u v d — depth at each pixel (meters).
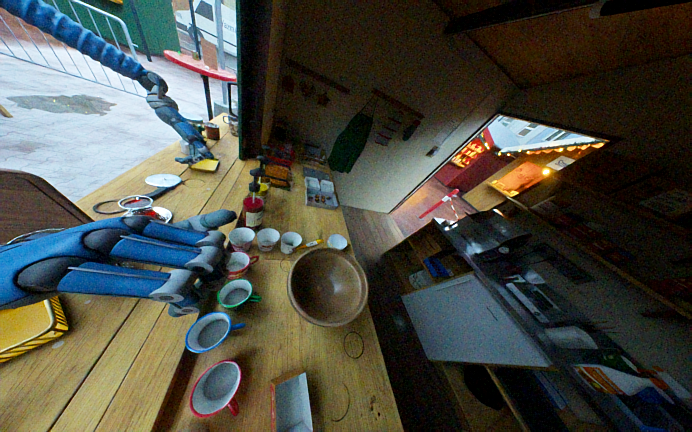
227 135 1.101
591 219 1.093
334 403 0.399
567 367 0.773
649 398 0.755
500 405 1.105
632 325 0.915
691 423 0.754
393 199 2.680
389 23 1.099
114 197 0.520
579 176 1.050
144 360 0.315
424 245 1.713
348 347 0.497
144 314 0.359
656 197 0.828
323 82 1.297
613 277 0.989
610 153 0.965
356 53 1.195
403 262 1.936
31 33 2.946
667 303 0.753
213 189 0.701
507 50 1.236
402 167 2.148
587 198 1.122
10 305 0.111
